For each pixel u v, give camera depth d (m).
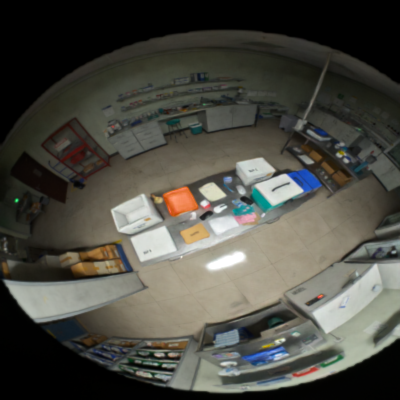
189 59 0.743
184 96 1.882
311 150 2.334
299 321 0.818
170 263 1.800
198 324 1.391
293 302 1.300
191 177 2.358
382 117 1.252
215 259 1.840
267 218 1.167
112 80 0.639
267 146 2.721
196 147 2.679
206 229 1.127
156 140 2.416
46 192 1.524
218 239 1.096
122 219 1.033
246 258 1.848
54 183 1.835
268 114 2.965
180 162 2.504
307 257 1.836
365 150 2.353
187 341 1.095
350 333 0.435
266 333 0.793
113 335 0.980
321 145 1.660
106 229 1.965
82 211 2.089
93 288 0.766
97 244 1.848
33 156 0.881
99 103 1.072
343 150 1.646
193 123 2.678
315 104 2.783
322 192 2.280
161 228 1.075
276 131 3.014
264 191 0.980
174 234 1.106
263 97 2.445
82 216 2.046
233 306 1.550
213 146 2.689
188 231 1.099
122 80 0.774
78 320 0.923
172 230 1.119
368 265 1.046
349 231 1.983
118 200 2.184
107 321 1.175
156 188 2.273
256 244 1.926
